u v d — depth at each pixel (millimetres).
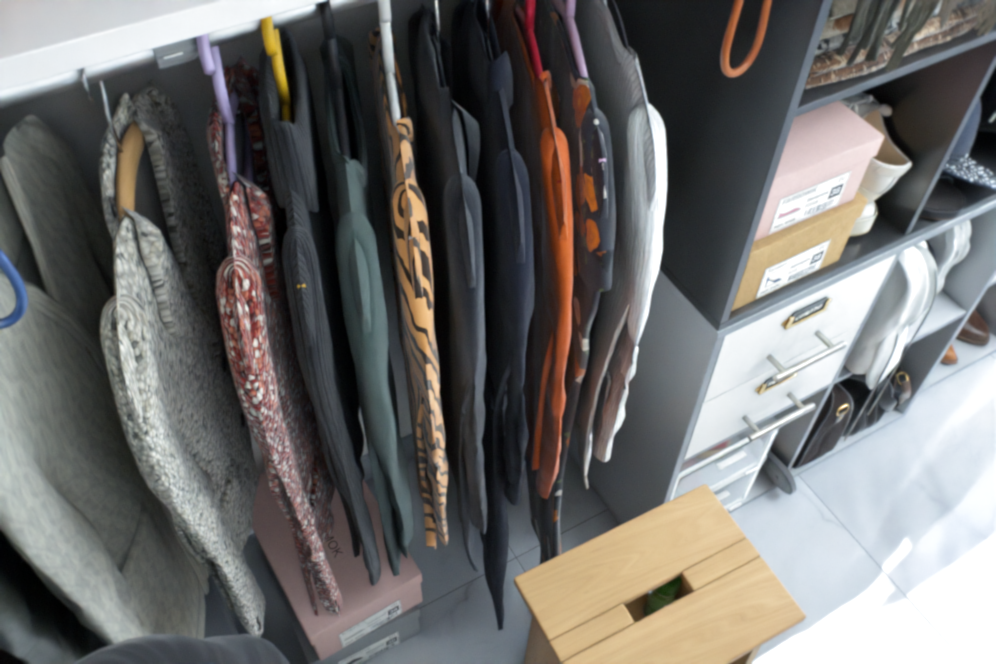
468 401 986
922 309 1488
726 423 1465
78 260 947
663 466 1522
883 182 1229
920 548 1781
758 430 1463
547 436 1128
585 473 1360
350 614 1448
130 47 578
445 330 1222
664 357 1373
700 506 1364
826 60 946
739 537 1332
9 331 754
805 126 1121
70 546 830
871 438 1943
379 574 1213
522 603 1701
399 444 1026
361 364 834
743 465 1871
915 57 1007
